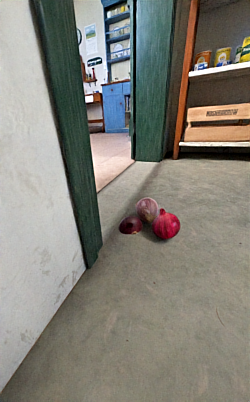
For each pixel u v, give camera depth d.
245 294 0.300
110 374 0.219
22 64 0.176
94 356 0.236
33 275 0.235
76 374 0.221
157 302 0.298
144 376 0.215
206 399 0.194
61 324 0.276
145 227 0.498
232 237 0.434
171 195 0.678
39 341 0.257
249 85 1.050
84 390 0.207
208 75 0.938
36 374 0.224
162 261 0.379
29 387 0.213
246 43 0.809
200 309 0.282
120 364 0.227
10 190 0.185
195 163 1.065
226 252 0.390
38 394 0.207
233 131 0.959
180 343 0.243
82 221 0.307
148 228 0.493
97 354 0.238
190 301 0.295
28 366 0.231
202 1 0.889
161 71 0.902
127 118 3.413
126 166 1.113
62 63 0.207
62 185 0.263
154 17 0.817
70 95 0.229
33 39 0.183
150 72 0.927
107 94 3.179
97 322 0.275
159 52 0.869
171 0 0.764
